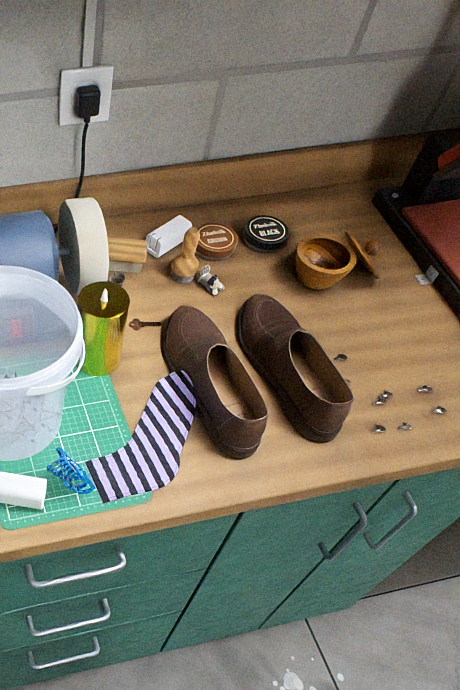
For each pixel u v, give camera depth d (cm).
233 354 95.8
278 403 99.9
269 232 116.6
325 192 126.7
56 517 88.7
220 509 91.0
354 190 127.2
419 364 104.5
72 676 167.4
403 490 105.6
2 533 87.6
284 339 97.4
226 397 97.2
